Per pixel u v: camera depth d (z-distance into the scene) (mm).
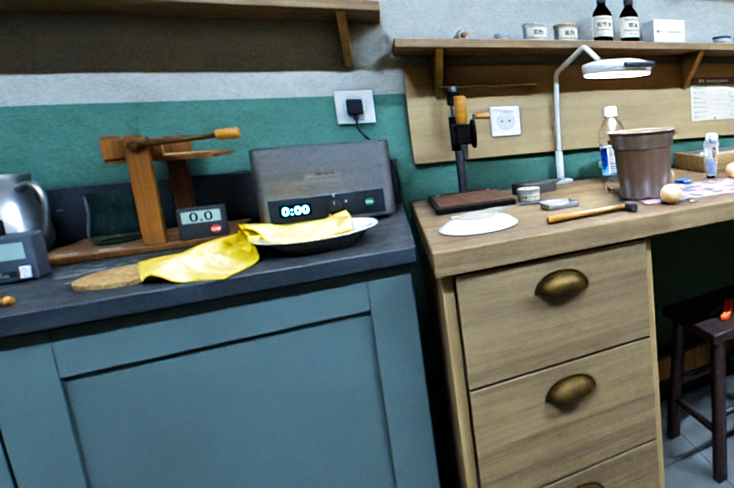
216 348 746
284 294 775
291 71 1174
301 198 1020
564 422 954
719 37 1656
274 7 1024
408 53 1246
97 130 1023
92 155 1023
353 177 1065
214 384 749
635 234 980
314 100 1202
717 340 1344
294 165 1011
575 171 1559
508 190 1423
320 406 821
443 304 850
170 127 1078
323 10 1075
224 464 764
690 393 1846
